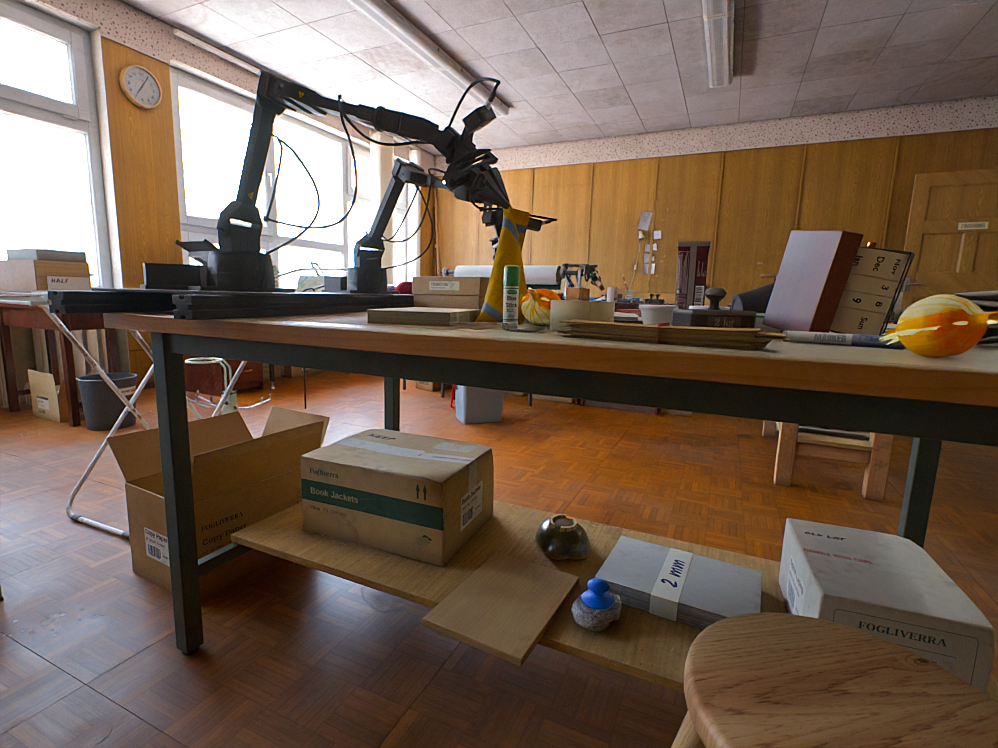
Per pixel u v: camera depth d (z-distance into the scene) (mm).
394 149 6540
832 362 476
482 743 918
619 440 2894
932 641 736
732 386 572
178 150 4155
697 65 4338
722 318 759
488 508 1332
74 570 1437
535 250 6949
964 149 4938
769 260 5770
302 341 763
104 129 3617
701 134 5884
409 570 1086
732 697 467
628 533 1283
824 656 527
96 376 2940
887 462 2066
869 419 521
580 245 6674
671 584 988
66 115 3449
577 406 3759
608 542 1233
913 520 1134
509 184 6983
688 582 998
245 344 907
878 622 759
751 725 437
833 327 731
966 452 2836
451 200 7398
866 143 5255
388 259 6420
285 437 1457
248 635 1188
